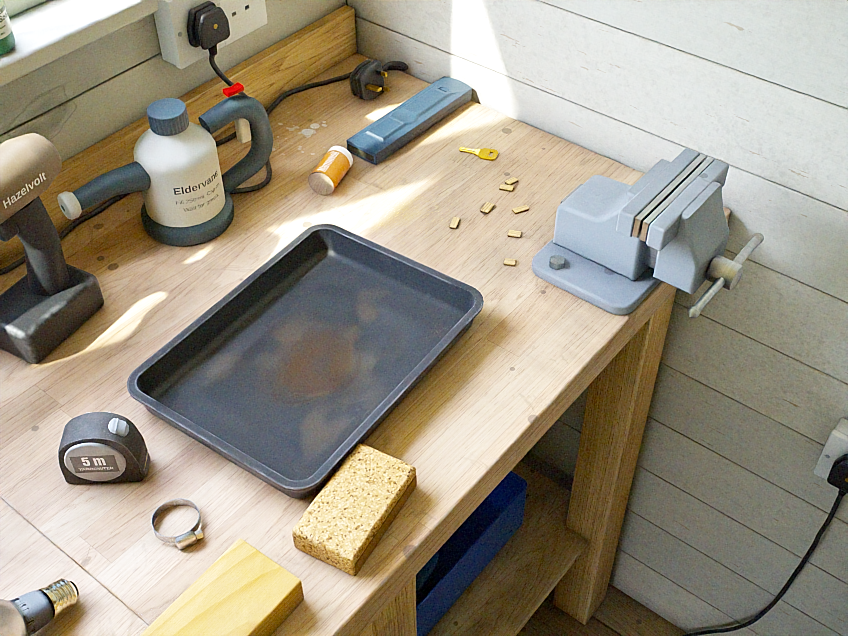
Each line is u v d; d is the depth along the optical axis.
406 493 0.902
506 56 1.318
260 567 0.829
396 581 0.875
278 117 1.363
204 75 1.293
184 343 1.015
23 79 1.084
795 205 1.167
